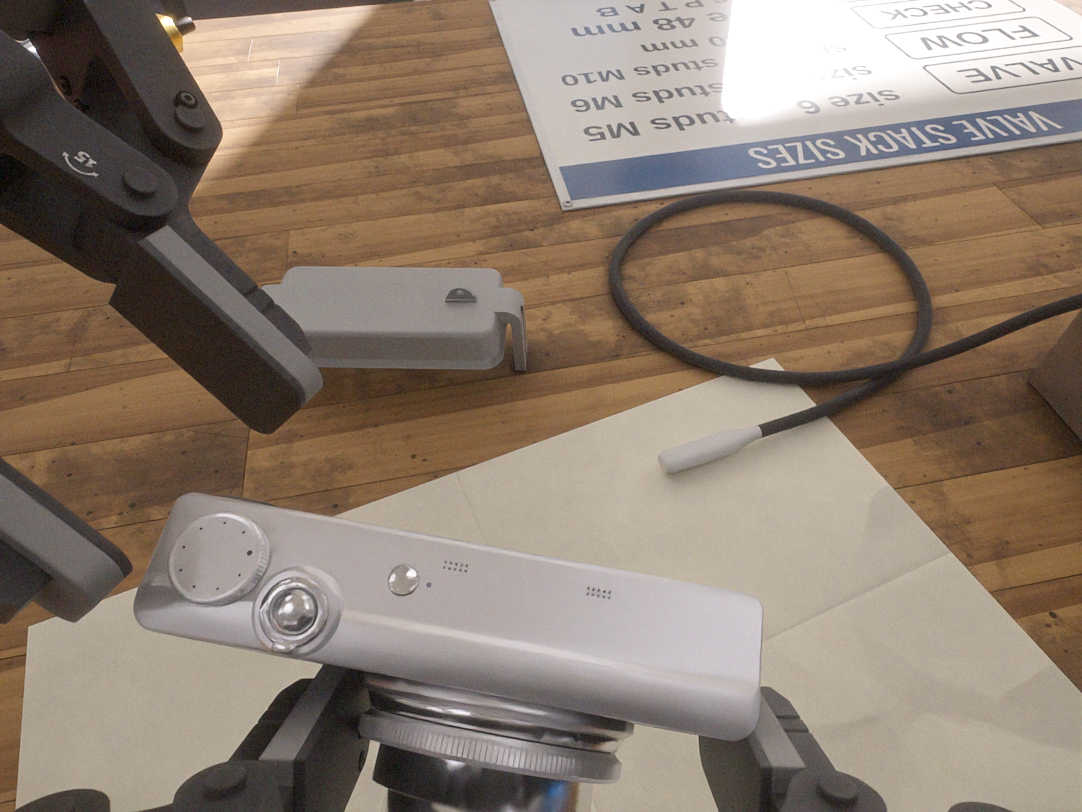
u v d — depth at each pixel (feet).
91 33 0.412
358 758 0.423
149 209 0.384
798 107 1.460
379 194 1.292
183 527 0.375
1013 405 0.933
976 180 1.282
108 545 0.316
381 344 0.892
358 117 1.485
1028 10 1.751
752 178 1.291
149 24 0.428
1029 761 0.652
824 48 1.641
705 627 0.364
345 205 1.271
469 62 1.649
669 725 0.347
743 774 0.356
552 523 0.826
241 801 0.291
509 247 1.180
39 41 0.450
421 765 0.365
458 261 1.158
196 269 0.393
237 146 1.414
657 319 1.056
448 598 0.365
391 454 0.899
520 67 1.612
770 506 0.836
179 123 0.415
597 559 0.794
